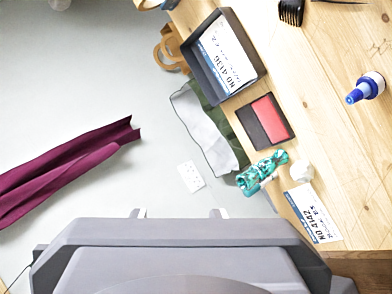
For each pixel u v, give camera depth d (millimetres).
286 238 154
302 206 944
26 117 1725
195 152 2047
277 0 732
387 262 1844
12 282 1562
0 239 1578
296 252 154
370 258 1926
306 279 156
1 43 1739
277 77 824
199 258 143
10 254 1583
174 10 992
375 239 804
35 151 1714
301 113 816
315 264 155
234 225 167
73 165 1660
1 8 1768
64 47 1864
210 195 2033
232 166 2062
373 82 616
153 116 1989
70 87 1839
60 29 1873
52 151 1671
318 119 787
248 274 132
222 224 168
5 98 1701
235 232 160
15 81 1735
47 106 1775
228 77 933
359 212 809
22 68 1759
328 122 770
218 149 2057
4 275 1555
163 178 1944
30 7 1830
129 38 2020
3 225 1523
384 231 776
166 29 2076
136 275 130
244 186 865
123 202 1836
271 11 755
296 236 156
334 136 774
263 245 153
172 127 2021
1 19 1759
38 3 1850
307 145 844
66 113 1807
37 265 152
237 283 93
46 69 1807
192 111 2059
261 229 163
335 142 779
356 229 837
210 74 991
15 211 1582
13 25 1778
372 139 706
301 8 688
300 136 848
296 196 945
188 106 2055
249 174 848
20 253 1601
